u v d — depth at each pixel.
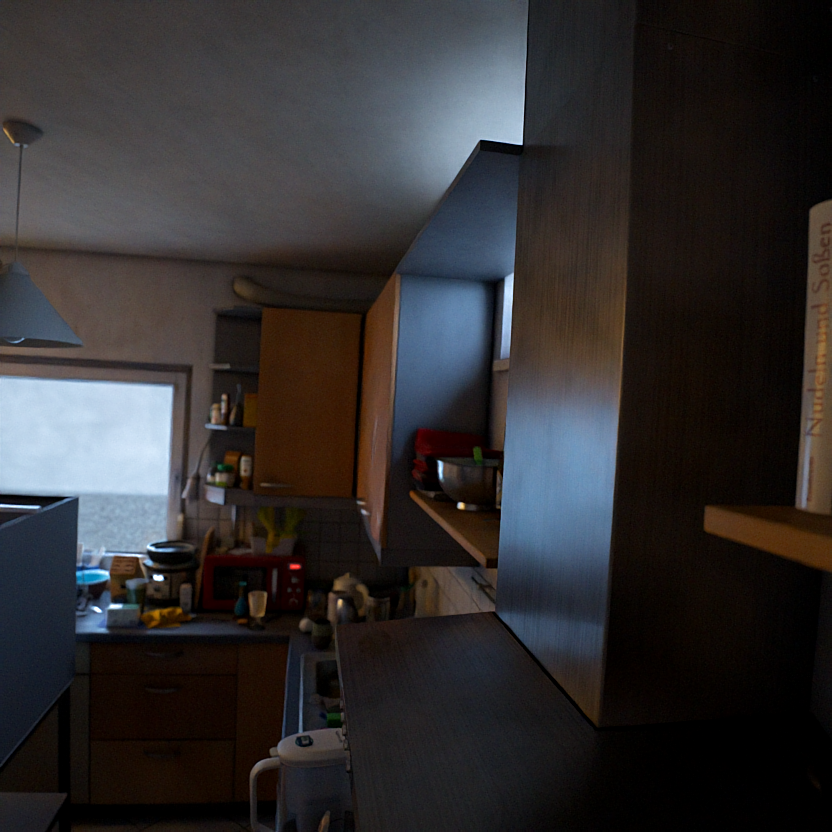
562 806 0.529
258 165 1.762
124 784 2.480
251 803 1.209
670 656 0.618
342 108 1.391
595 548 0.637
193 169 1.811
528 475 0.844
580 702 0.647
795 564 0.642
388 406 1.886
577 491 0.688
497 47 1.115
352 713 0.733
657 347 0.608
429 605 2.669
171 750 2.512
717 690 0.629
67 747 2.334
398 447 1.889
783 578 0.640
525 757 0.584
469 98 1.315
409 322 1.887
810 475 0.435
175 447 3.095
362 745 0.660
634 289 0.603
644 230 0.604
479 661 0.803
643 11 0.604
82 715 2.447
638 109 0.600
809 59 0.640
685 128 0.610
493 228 1.352
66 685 2.279
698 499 0.620
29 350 2.917
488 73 1.208
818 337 0.434
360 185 1.892
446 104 1.348
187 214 2.275
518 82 1.236
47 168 1.831
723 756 0.590
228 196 2.050
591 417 0.663
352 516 3.202
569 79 0.773
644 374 0.606
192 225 2.422
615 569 0.605
